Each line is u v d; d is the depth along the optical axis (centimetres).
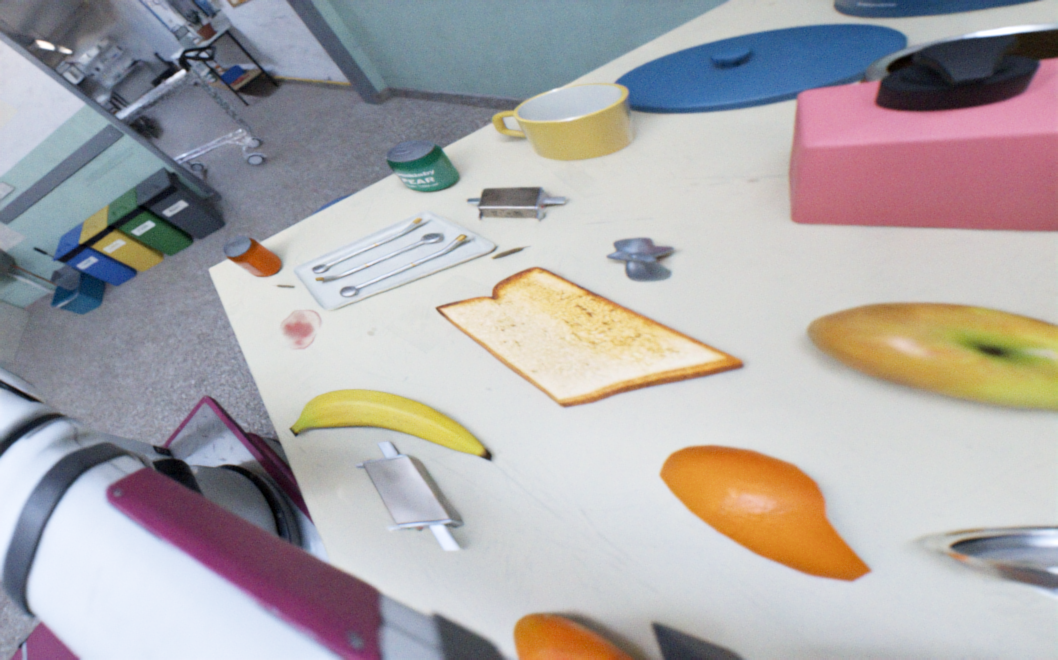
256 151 242.1
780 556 18.4
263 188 200.0
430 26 123.2
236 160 252.4
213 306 153.8
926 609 16.1
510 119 50.8
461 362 33.7
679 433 23.4
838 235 25.2
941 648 15.4
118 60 881.1
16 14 533.4
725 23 41.3
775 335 23.8
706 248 28.8
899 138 19.9
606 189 36.5
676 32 44.3
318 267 51.9
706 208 30.6
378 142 164.2
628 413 25.3
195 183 215.7
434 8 114.9
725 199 30.3
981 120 18.4
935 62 18.1
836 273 24.1
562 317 30.1
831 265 24.4
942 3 29.5
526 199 38.6
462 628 10.0
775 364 23.0
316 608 9.9
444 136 140.3
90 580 11.6
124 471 15.9
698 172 32.8
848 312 20.0
